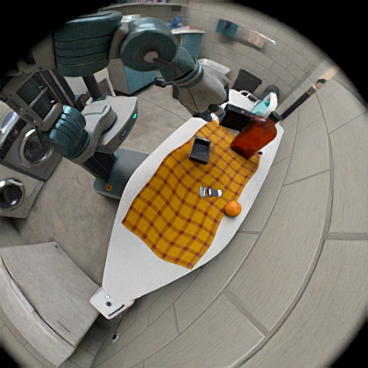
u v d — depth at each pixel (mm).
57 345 279
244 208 403
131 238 363
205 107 193
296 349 64
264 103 392
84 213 1182
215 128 424
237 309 245
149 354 311
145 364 265
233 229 392
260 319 172
